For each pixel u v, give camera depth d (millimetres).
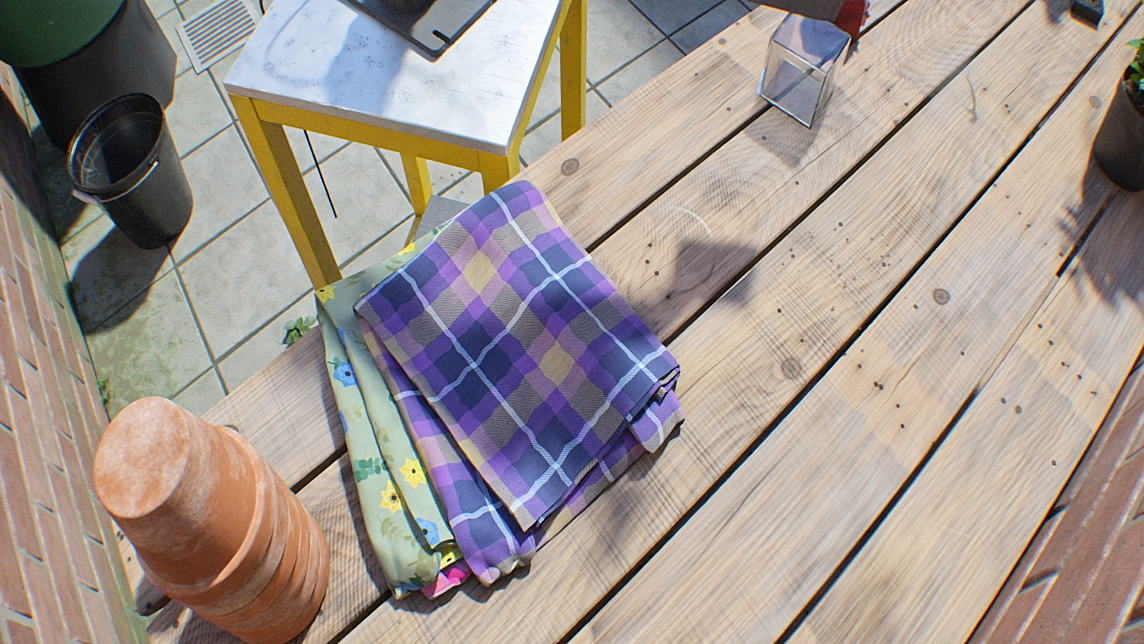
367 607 588
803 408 674
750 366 693
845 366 695
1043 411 675
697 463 648
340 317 674
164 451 397
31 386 1179
